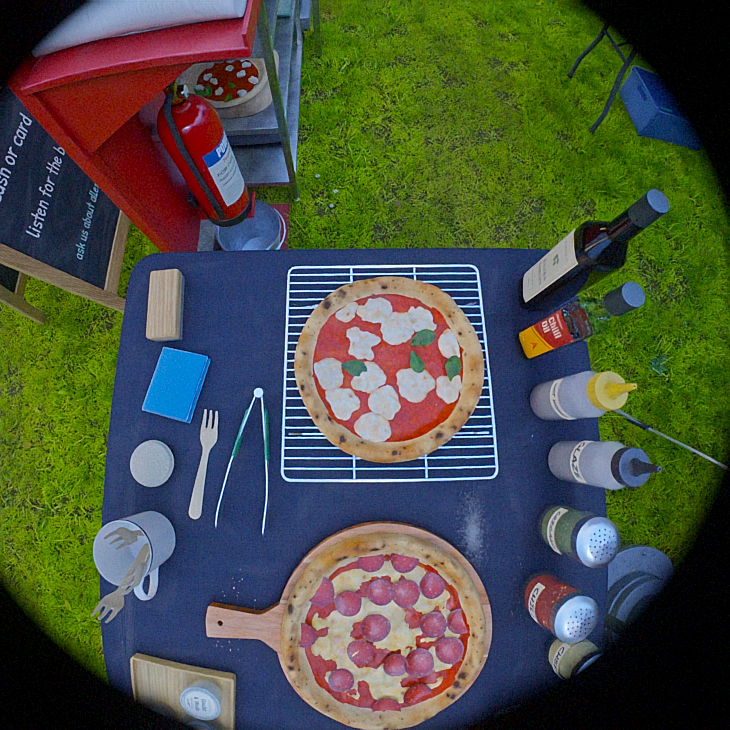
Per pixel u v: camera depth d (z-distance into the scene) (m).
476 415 0.534
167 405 0.528
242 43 0.399
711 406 1.207
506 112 1.572
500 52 1.695
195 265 0.608
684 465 1.154
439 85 1.645
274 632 0.449
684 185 1.462
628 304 0.338
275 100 1.005
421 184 1.490
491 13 1.796
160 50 0.403
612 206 1.451
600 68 1.665
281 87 1.159
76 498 1.203
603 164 1.509
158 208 0.856
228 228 1.301
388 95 1.631
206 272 0.604
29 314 1.253
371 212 1.456
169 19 0.389
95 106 0.486
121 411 0.547
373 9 1.787
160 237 0.859
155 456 0.507
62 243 1.000
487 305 0.578
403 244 1.412
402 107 1.587
